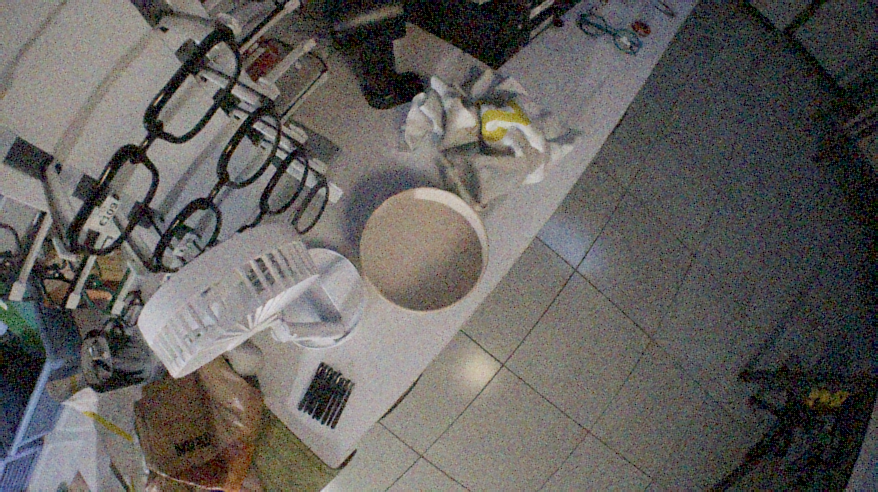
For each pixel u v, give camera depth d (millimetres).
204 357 136
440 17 421
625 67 471
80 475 283
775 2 1529
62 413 310
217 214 182
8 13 52
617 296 1212
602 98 451
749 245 1267
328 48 445
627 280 1227
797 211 1325
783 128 1482
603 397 1117
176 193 238
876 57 1098
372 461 1059
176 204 244
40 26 70
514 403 1118
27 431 232
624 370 1140
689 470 1012
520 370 1148
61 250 94
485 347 1168
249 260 137
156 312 115
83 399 304
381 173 415
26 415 220
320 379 349
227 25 129
